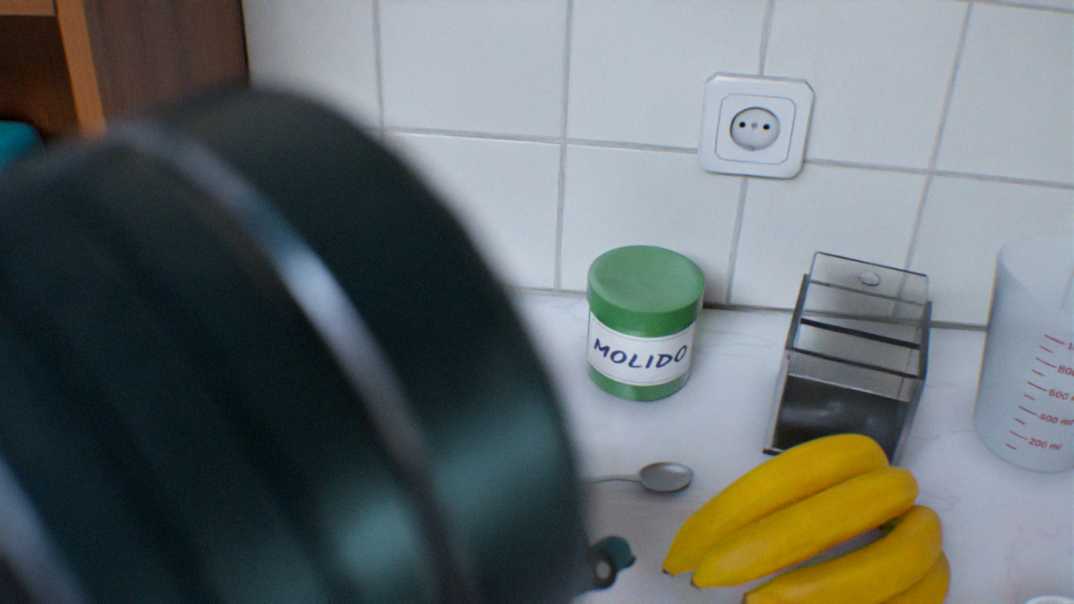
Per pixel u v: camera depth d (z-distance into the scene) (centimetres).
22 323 11.0
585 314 94.8
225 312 11.9
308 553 11.6
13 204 12.4
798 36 80.9
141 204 12.5
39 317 11.2
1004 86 81.1
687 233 92.3
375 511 12.1
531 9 82.0
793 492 67.5
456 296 13.3
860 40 80.4
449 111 87.9
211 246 12.3
